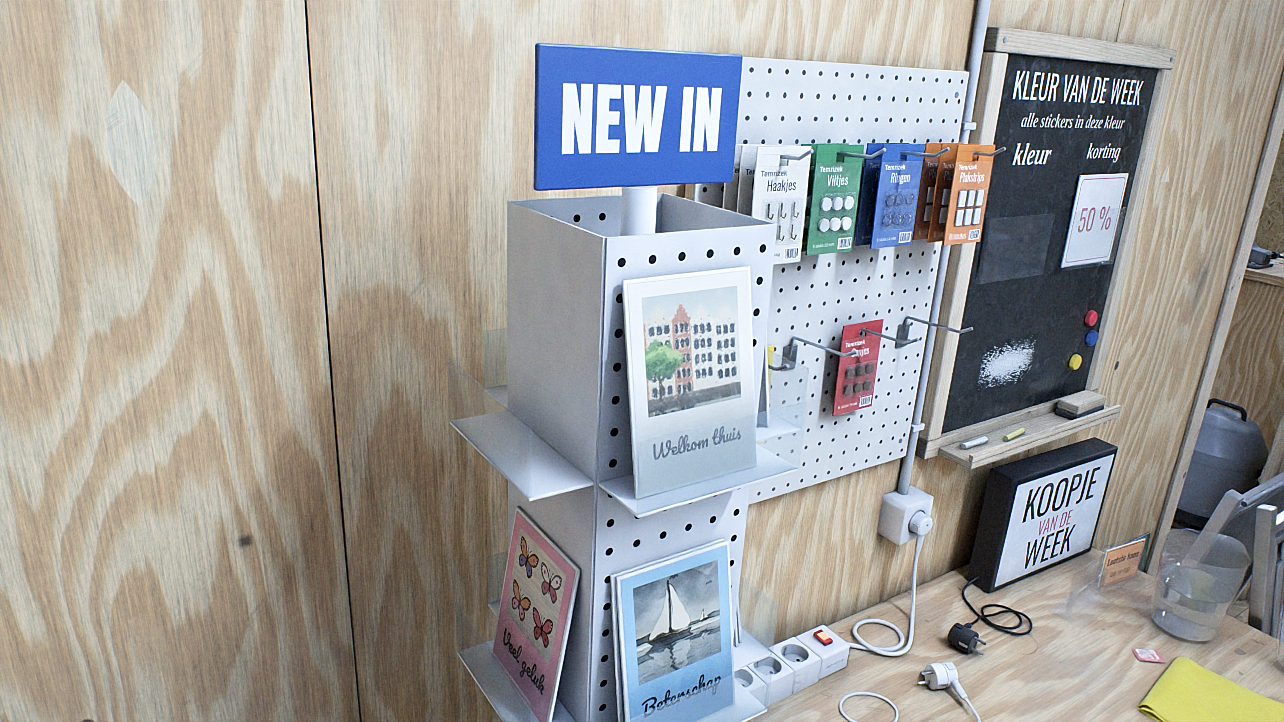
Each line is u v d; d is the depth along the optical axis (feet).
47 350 2.135
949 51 3.633
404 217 2.549
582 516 2.116
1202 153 5.179
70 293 2.125
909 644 4.245
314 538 2.707
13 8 1.885
